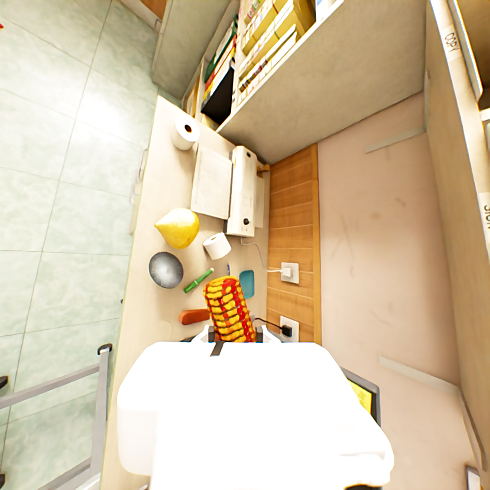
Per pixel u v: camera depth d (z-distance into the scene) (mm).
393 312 422
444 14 206
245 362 63
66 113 850
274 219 784
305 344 167
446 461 318
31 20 771
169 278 426
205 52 956
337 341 513
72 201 847
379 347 433
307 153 690
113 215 965
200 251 532
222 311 187
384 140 483
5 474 623
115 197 979
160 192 460
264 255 758
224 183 581
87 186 893
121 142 1019
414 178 425
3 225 686
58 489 335
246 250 679
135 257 406
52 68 820
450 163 251
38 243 754
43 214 772
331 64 385
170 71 1098
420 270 394
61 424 751
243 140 675
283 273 661
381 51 350
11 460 639
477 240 183
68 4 873
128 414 97
